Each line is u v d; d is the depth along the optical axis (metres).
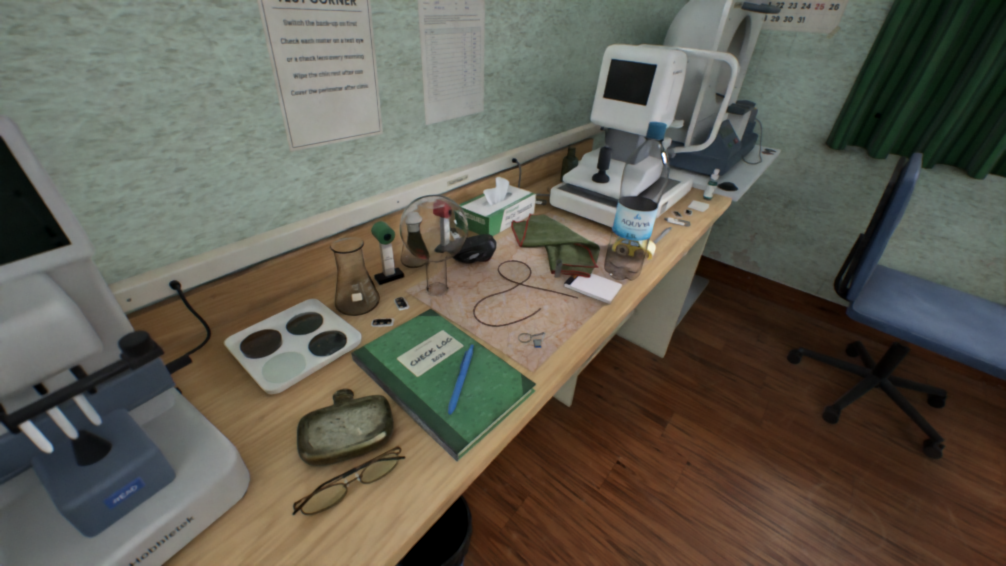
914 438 1.520
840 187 1.825
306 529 0.482
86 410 0.346
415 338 0.730
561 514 1.240
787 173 1.930
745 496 1.311
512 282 0.915
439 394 0.631
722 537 1.206
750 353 1.857
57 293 0.356
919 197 1.675
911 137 1.602
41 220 0.372
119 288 0.632
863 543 1.210
